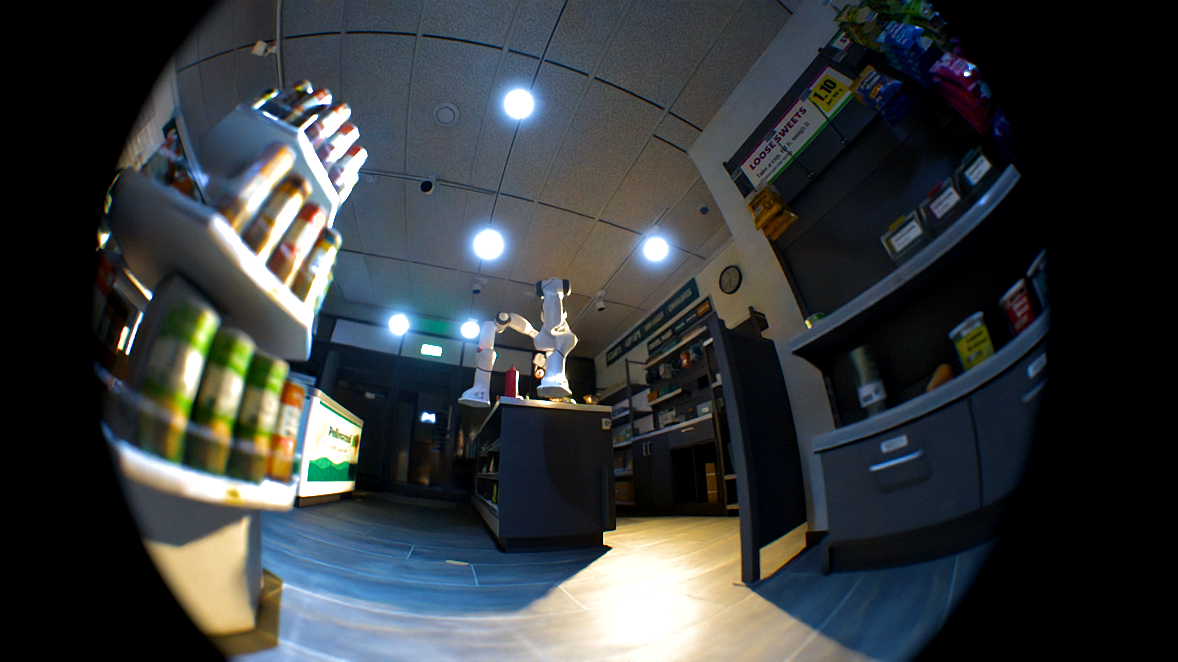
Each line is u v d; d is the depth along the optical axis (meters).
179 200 0.158
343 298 3.658
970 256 0.326
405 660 0.278
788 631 0.298
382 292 3.613
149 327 0.176
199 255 0.243
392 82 1.404
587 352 5.432
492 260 3.202
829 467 0.589
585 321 4.426
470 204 2.505
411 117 1.686
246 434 0.276
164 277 0.249
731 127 1.590
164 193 0.128
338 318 4.098
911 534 0.281
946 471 0.253
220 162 0.365
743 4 0.938
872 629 0.148
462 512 2.732
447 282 3.510
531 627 0.522
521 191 2.420
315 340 3.757
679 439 2.588
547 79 1.563
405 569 0.810
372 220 2.520
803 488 0.890
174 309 0.184
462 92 1.588
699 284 3.298
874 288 0.560
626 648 0.407
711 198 2.442
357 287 3.471
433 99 1.596
